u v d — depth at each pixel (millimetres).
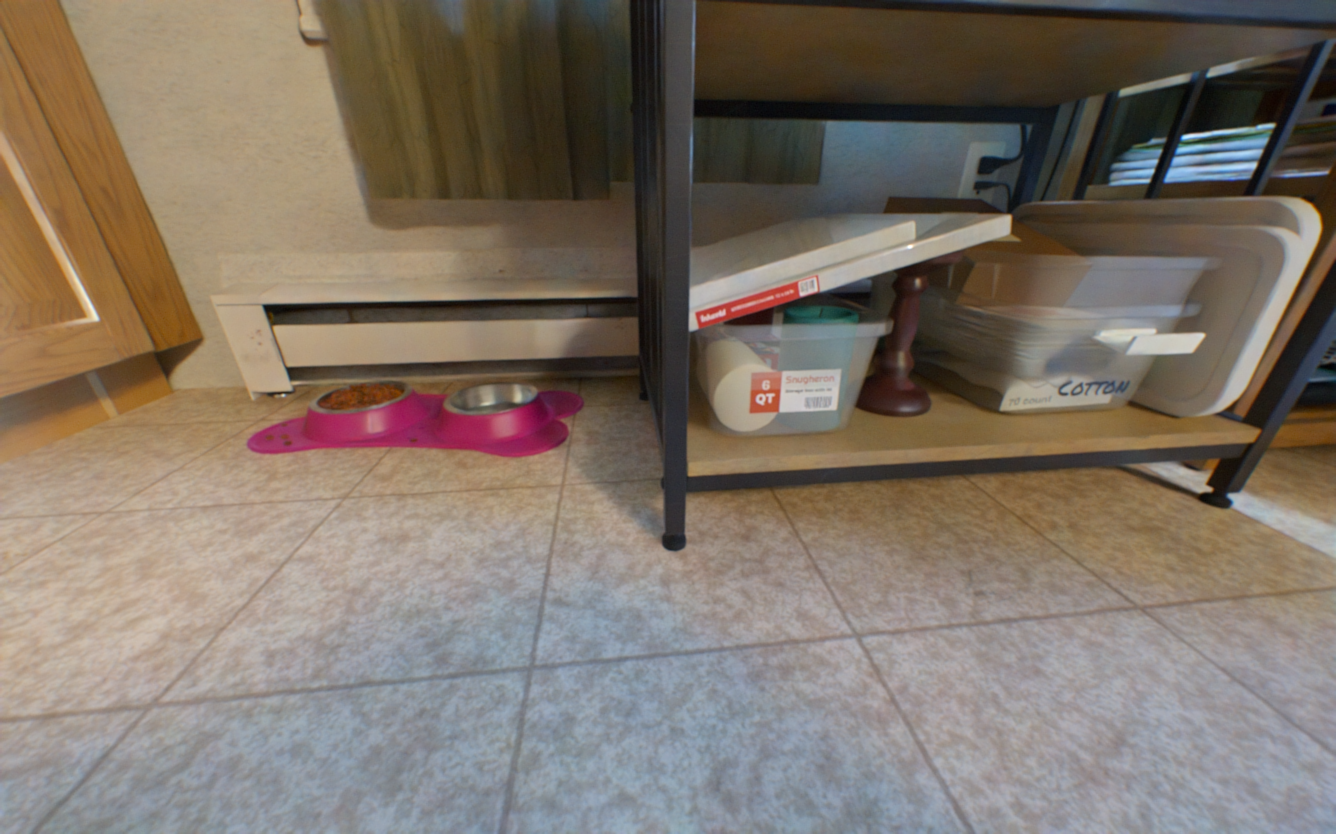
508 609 383
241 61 683
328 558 440
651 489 549
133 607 386
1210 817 251
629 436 679
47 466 600
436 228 803
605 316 873
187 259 780
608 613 379
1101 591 401
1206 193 566
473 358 822
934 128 826
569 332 822
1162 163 552
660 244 430
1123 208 549
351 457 621
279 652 346
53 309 584
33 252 564
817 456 425
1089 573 421
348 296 757
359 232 792
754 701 311
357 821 250
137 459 617
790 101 647
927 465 448
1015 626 367
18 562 435
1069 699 312
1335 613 379
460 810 254
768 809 255
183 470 590
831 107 655
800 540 464
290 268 788
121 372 757
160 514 504
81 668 334
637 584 409
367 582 411
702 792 262
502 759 278
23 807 256
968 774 271
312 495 538
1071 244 601
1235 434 472
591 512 507
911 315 487
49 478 573
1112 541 462
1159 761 277
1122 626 367
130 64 671
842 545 457
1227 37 411
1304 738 289
